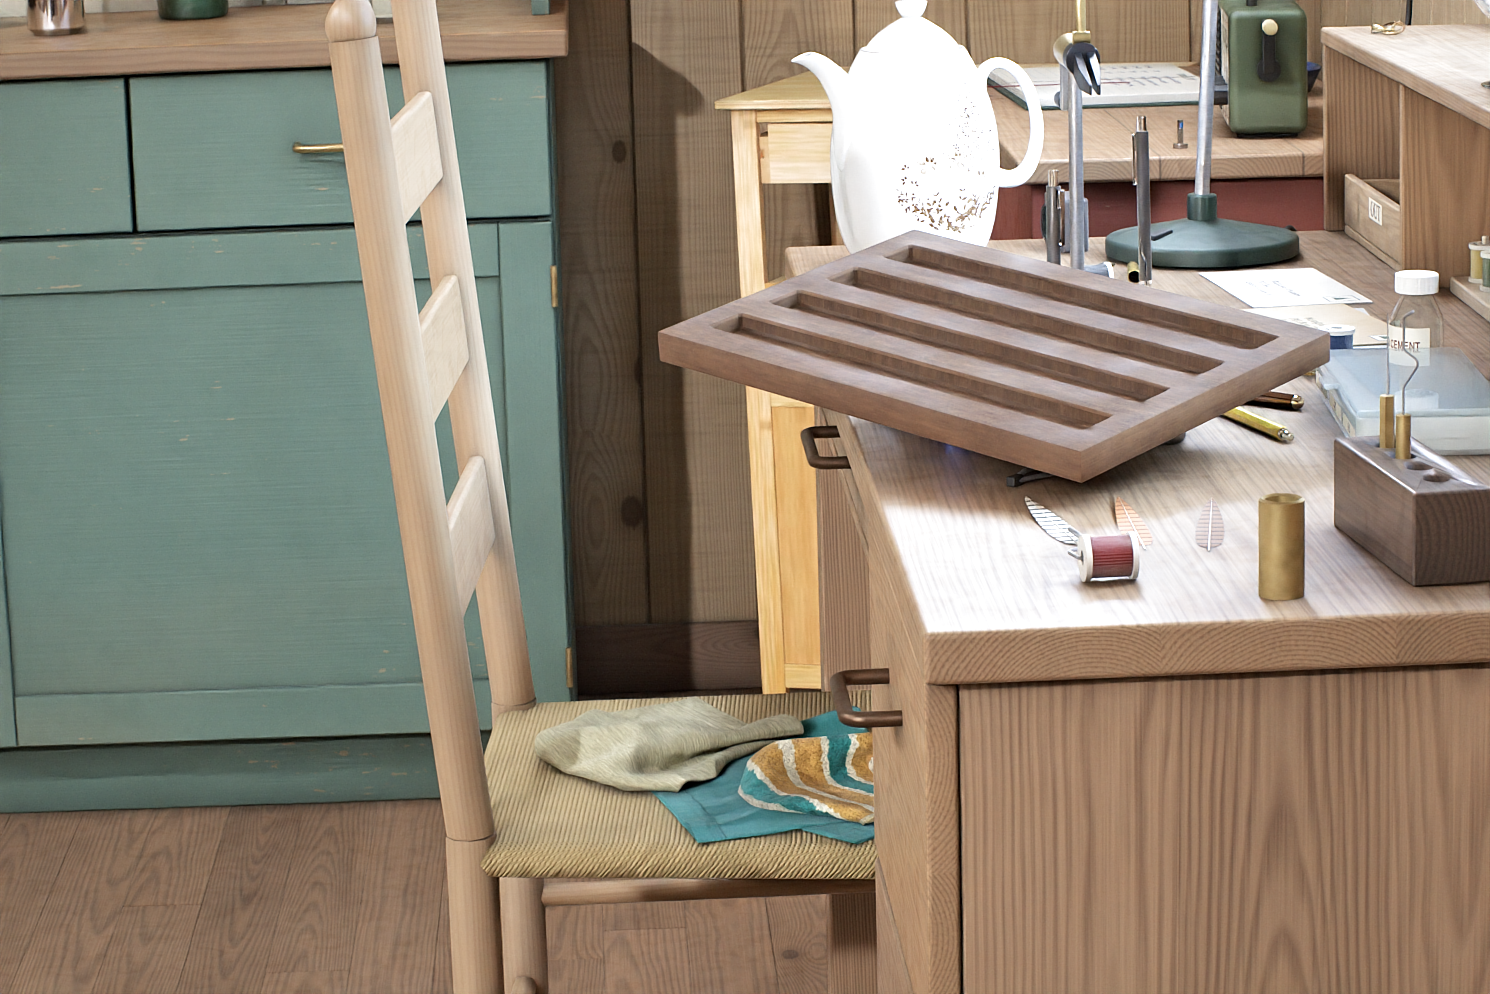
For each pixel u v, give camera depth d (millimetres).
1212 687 1950
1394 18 3679
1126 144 3467
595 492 4687
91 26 4321
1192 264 3004
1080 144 2664
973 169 3004
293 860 4104
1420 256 2886
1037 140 3097
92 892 4010
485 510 2914
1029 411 2257
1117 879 1970
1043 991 1982
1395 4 3672
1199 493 2214
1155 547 2084
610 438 4673
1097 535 2117
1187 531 2120
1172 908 1975
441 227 2904
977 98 3010
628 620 4723
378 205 2549
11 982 3735
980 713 1948
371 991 3687
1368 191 3069
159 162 4099
